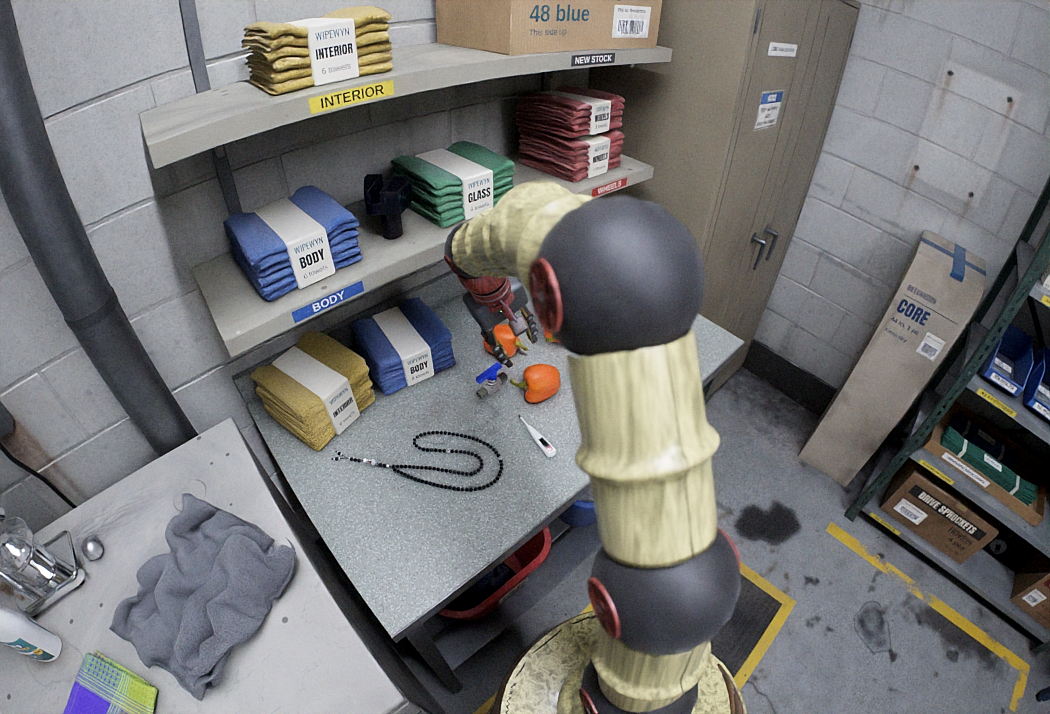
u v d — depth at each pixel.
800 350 2.213
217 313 0.685
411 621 0.709
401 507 0.865
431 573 0.775
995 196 1.274
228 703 0.500
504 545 0.825
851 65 1.453
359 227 0.896
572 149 1.036
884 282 1.759
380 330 1.100
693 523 0.296
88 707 0.416
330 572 1.035
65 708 0.396
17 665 0.422
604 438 0.294
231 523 0.670
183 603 0.573
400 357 1.041
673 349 0.280
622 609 0.302
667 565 0.297
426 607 0.728
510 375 1.140
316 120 0.832
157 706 0.466
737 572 0.317
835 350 2.067
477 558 0.803
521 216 0.371
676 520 0.291
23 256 0.525
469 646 1.261
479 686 1.345
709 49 0.986
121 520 0.676
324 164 0.896
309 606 0.634
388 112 0.934
